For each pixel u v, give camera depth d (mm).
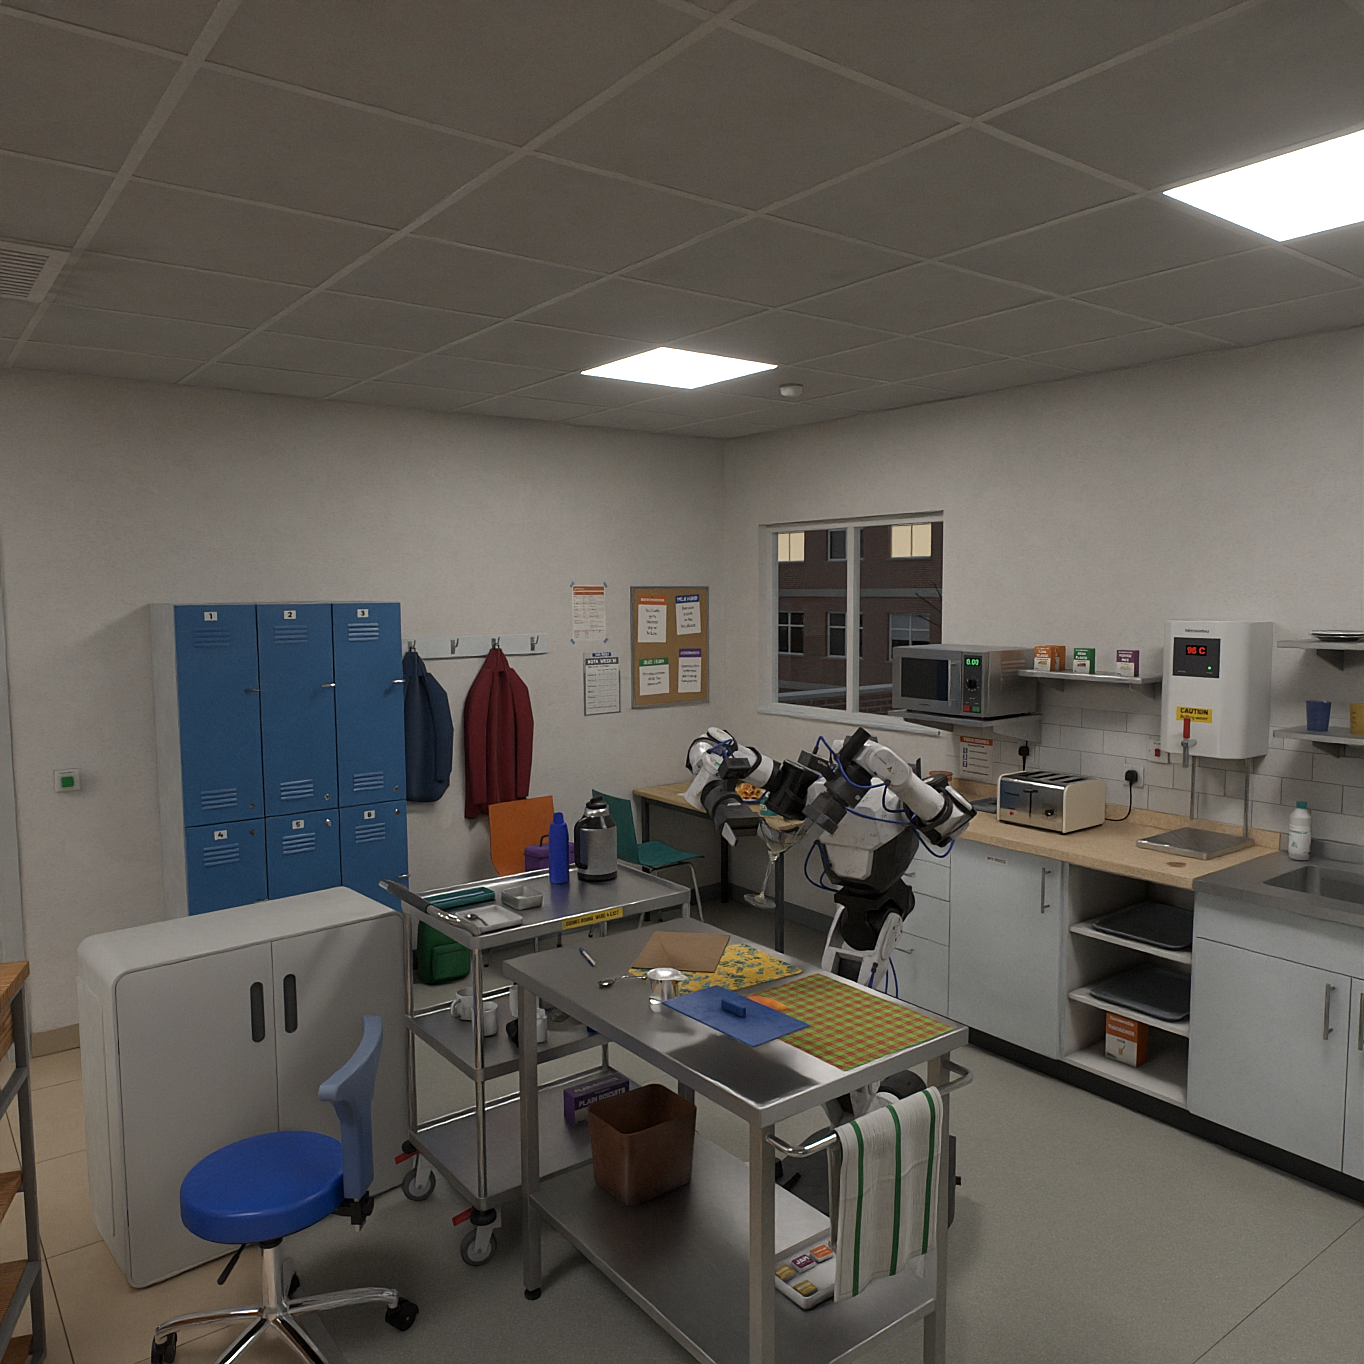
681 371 4223
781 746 5950
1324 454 3662
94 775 4340
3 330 3500
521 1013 2736
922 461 5045
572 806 5729
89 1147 3031
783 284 3029
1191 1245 3009
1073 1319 2708
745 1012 2180
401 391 4619
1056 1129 3656
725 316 3382
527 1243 2784
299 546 4773
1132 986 3979
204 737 4148
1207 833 3987
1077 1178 3353
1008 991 4105
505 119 1955
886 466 5223
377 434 4953
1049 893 3934
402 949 3276
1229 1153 3494
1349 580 3623
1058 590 4509
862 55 1728
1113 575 4307
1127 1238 3043
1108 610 4333
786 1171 3012
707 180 2254
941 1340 2373
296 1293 2826
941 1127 2163
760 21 1623
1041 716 4586
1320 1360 2560
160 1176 2847
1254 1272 2889
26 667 4172
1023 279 2996
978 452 4790
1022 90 1854
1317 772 3735
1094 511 4357
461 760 5319
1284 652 3803
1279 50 1721
